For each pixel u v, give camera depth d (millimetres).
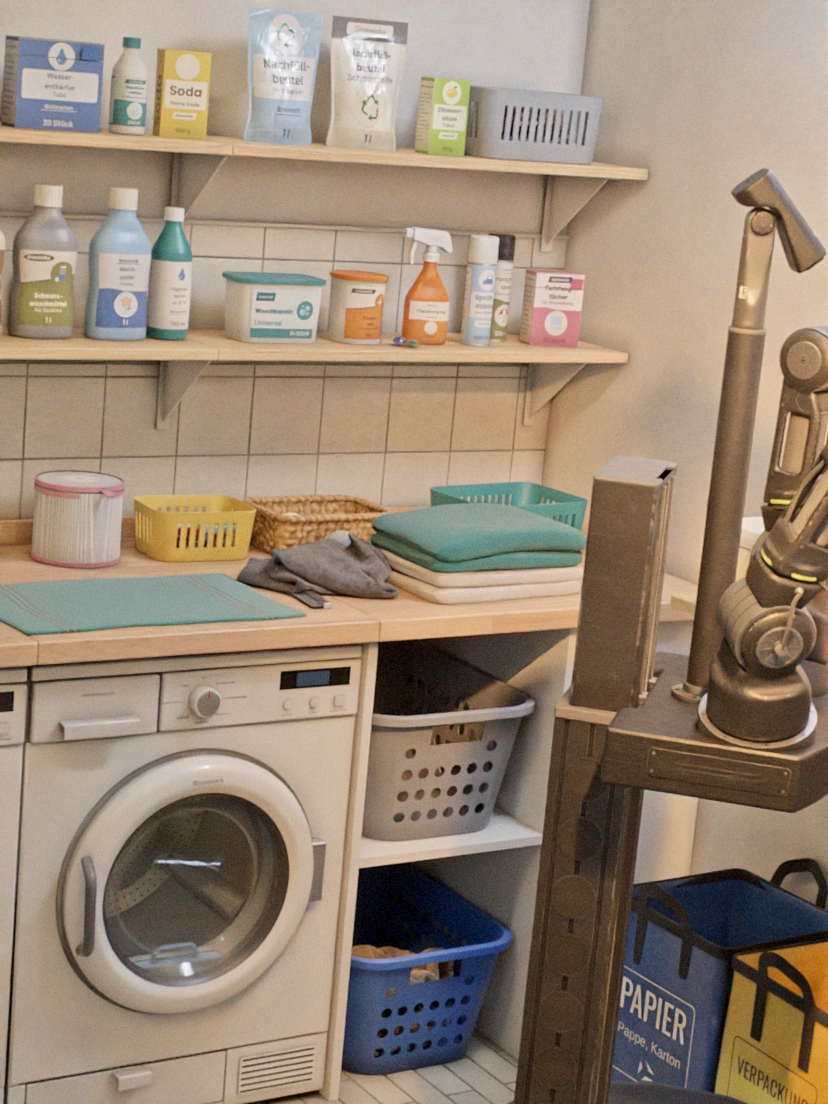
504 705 4222
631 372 4483
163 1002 3783
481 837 4142
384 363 4489
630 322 4479
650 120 4400
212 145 3910
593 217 4569
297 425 4418
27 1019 3707
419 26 4361
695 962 3832
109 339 3982
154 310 4045
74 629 3585
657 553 3160
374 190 4393
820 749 3032
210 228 4223
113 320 3975
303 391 4408
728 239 4216
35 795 3619
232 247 4256
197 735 3750
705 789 3022
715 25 4224
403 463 4567
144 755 3706
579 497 4508
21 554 4075
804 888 4109
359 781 3927
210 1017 3894
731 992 3759
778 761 2990
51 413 4143
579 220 4610
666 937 3894
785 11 4058
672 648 4229
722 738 3018
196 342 4070
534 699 4197
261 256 4292
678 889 4096
